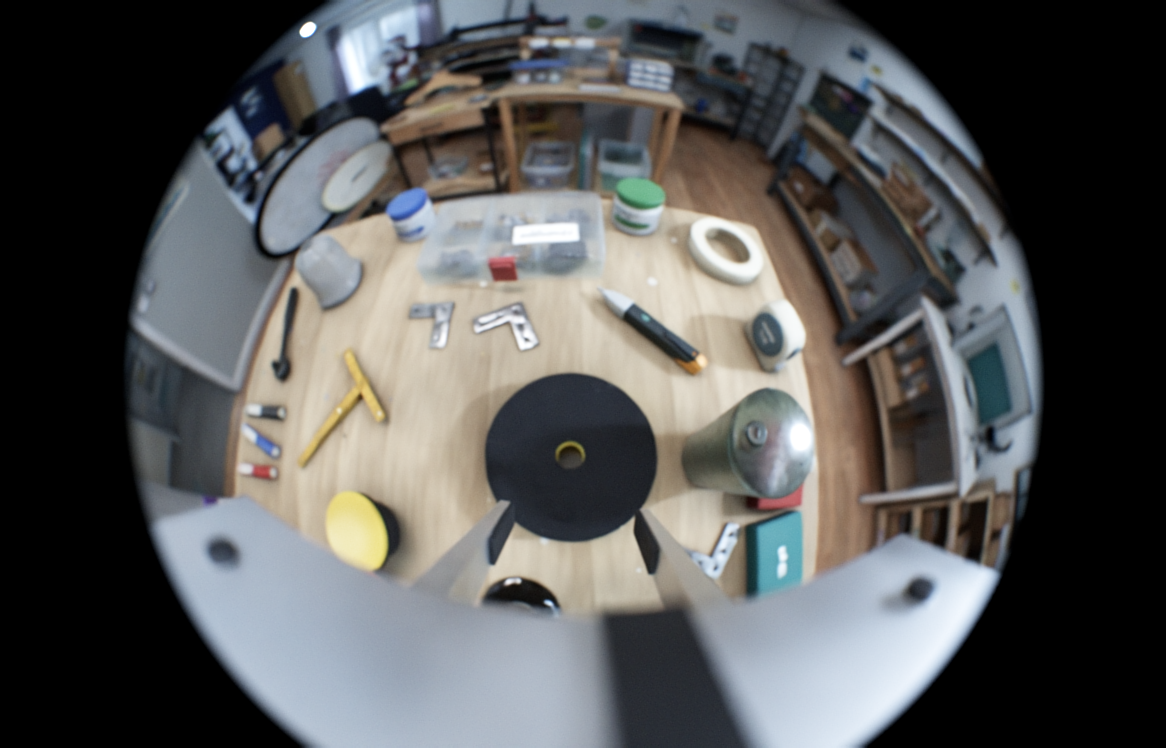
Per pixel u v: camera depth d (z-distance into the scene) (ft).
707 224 1.189
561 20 3.252
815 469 0.890
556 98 2.805
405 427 0.884
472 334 1.013
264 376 0.896
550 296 1.080
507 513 0.325
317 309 1.038
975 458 1.166
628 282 1.121
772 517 0.799
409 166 6.059
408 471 0.834
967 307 1.631
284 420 0.838
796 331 0.848
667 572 0.223
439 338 0.987
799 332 0.849
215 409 3.175
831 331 4.614
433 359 0.973
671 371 0.999
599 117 4.996
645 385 0.977
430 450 0.865
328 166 2.945
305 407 0.870
